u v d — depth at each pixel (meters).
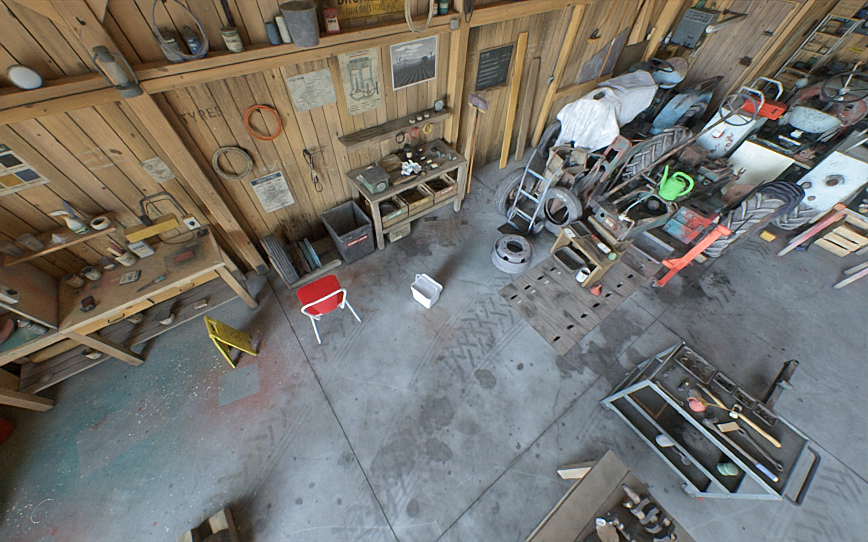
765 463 1.962
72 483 2.437
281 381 2.965
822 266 4.085
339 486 2.477
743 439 2.044
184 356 3.085
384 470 2.552
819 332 3.474
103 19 1.840
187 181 2.693
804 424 2.872
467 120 4.276
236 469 2.525
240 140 2.726
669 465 2.494
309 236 3.962
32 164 2.064
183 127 2.421
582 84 5.203
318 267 3.818
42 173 2.121
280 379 2.976
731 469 2.151
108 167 2.311
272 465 2.550
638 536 1.740
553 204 4.298
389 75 3.152
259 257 3.541
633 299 3.671
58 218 2.215
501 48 3.780
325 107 2.980
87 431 2.659
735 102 4.300
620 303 3.632
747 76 5.669
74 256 2.560
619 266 3.979
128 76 1.964
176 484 2.453
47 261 2.473
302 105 2.838
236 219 3.172
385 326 3.355
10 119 1.799
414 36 2.903
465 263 3.929
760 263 4.084
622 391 2.533
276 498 2.418
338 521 2.345
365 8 2.617
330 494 2.444
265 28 2.261
